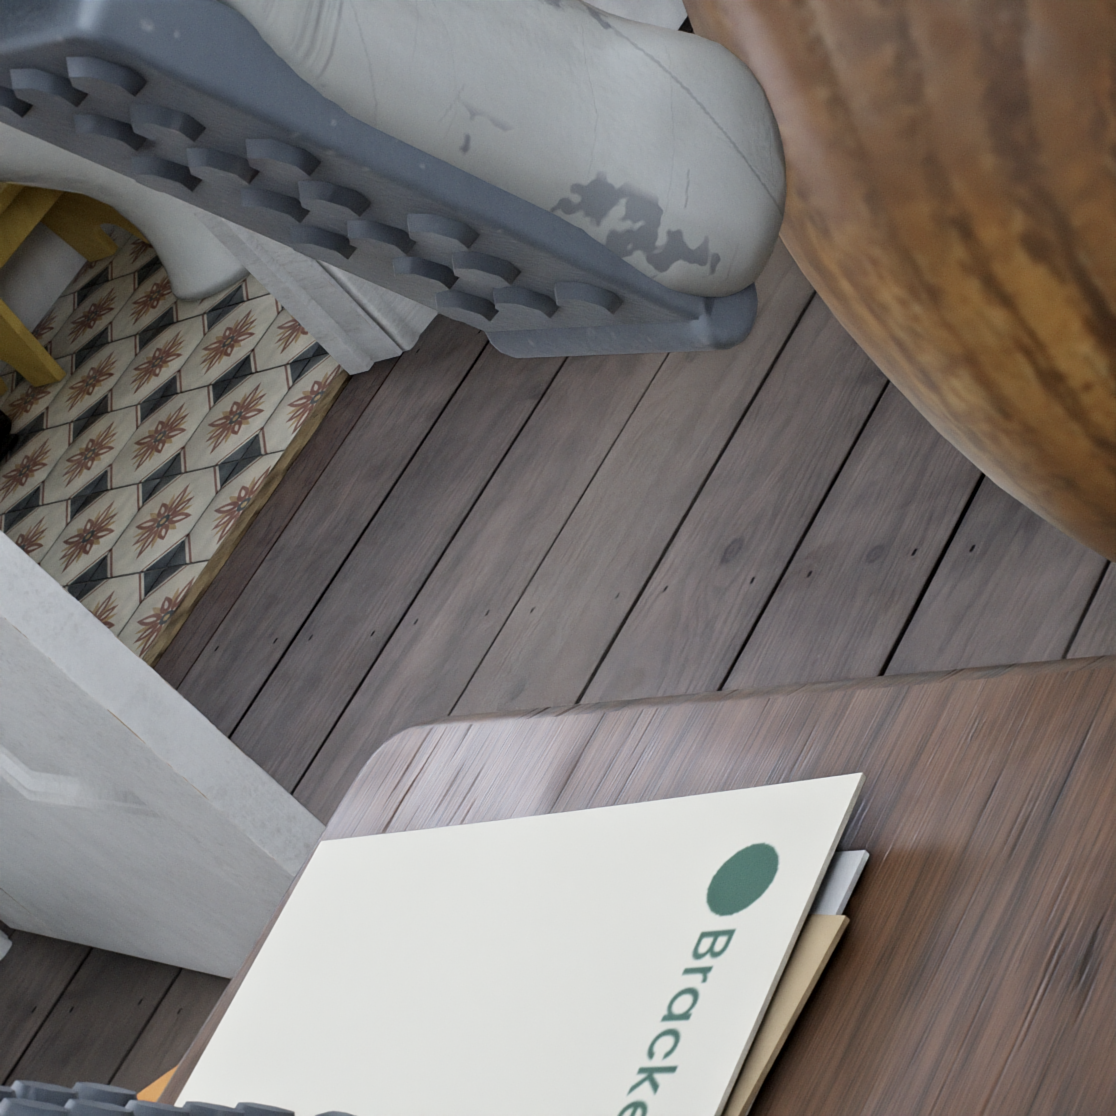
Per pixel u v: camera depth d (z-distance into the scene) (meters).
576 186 0.114
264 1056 0.392
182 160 0.113
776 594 2.003
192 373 3.170
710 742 0.383
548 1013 0.354
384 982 0.385
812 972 0.328
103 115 0.109
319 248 0.119
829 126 0.142
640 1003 0.343
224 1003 0.421
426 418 2.640
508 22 0.112
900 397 2.084
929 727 0.353
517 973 0.365
